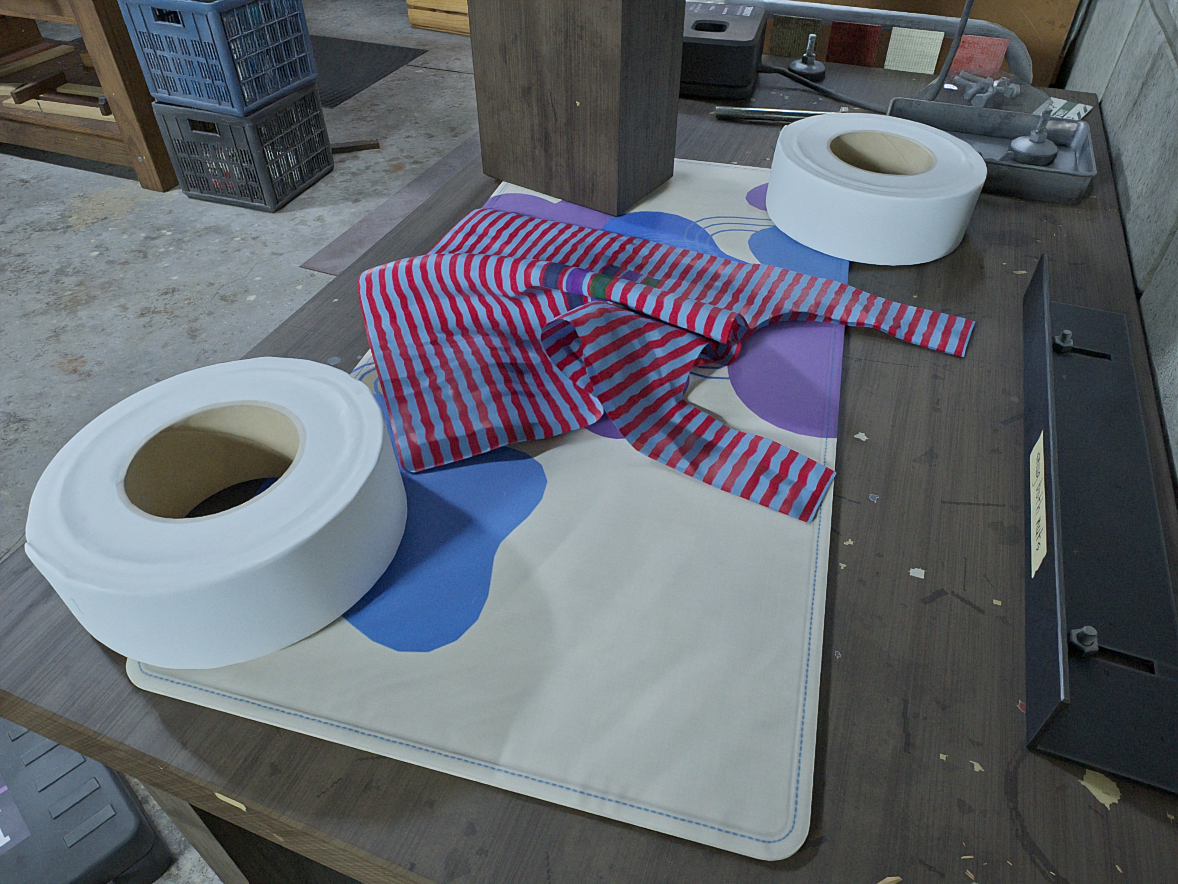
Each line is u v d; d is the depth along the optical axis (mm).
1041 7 1039
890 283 588
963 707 342
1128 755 323
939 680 351
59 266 2160
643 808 308
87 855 952
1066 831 304
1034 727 324
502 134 673
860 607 379
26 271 2142
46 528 343
